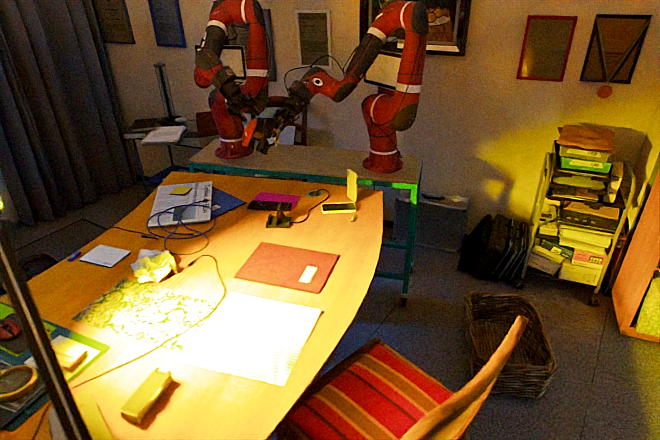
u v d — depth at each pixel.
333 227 1.866
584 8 2.245
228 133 2.376
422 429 0.909
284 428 1.402
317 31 2.775
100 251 1.718
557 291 2.648
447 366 2.176
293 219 1.926
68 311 1.440
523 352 2.248
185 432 1.071
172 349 1.295
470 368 2.144
